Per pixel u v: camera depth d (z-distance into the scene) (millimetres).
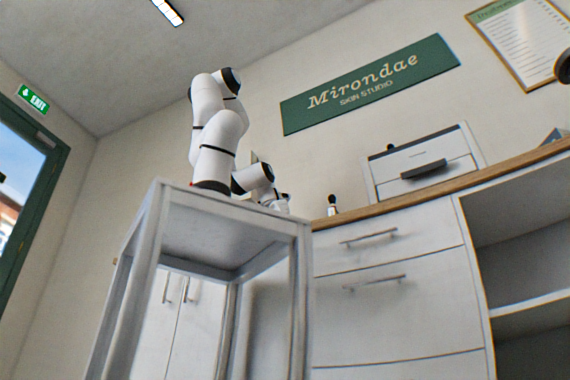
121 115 3238
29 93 3132
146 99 3002
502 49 920
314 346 721
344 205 1279
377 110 1386
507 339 498
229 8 2164
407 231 702
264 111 2027
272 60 2249
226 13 2198
